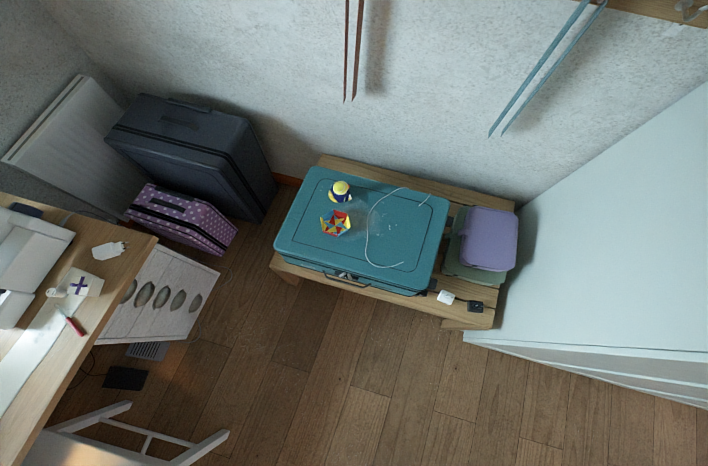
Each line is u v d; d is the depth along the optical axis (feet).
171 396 4.706
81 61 3.988
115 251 2.925
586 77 2.484
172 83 4.103
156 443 4.484
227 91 3.937
